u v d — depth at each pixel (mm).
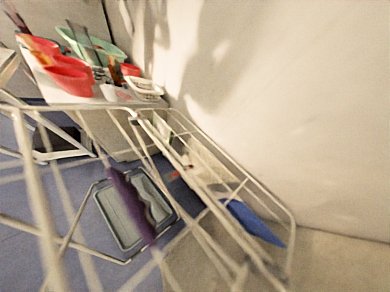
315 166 279
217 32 287
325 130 235
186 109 545
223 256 260
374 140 197
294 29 199
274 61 238
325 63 193
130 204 218
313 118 239
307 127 253
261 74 265
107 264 615
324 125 232
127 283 597
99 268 596
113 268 613
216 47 307
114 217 757
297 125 264
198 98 451
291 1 187
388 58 155
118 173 273
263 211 511
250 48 256
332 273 254
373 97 177
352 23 160
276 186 392
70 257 586
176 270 526
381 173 210
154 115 488
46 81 391
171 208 931
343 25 166
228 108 375
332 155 246
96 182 844
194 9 299
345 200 270
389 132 182
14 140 846
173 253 669
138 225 201
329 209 306
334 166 253
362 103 187
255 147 375
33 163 198
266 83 267
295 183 338
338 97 201
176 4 327
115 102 455
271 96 272
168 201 960
